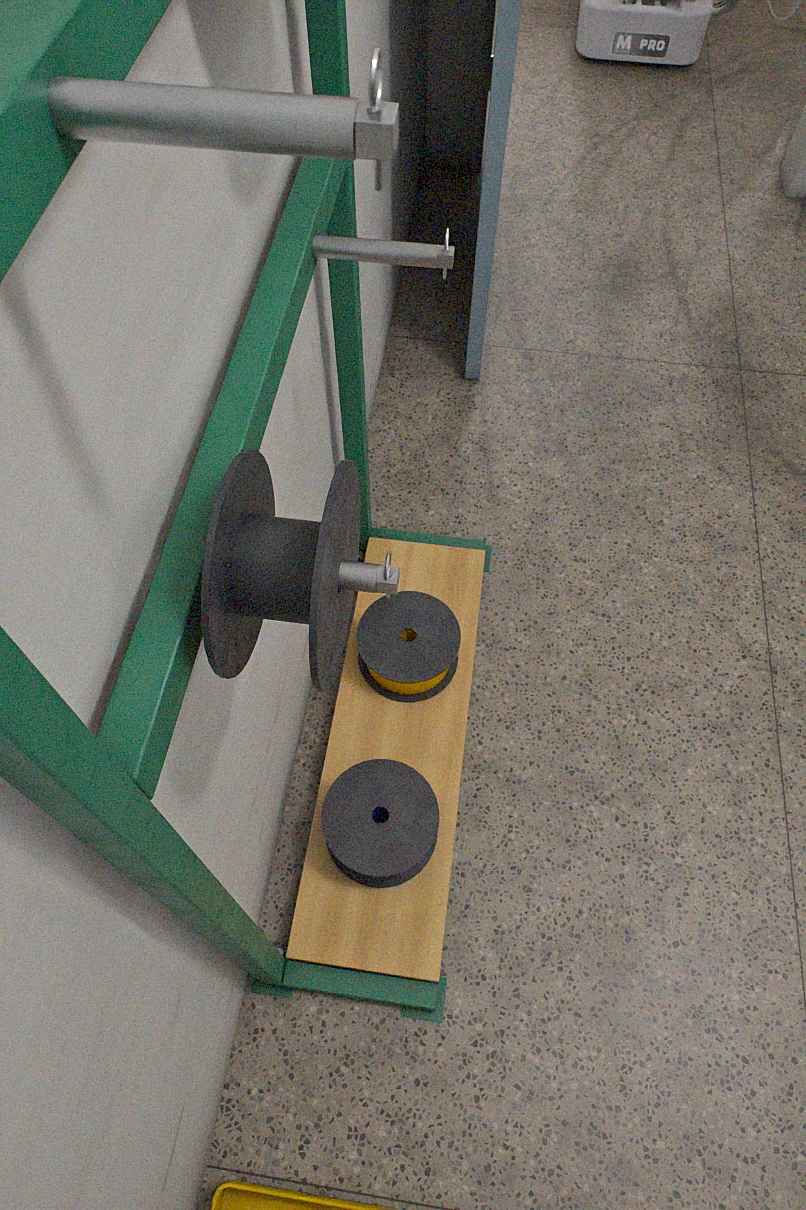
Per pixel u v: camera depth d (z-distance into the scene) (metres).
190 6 0.671
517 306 2.254
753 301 2.259
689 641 1.709
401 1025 1.341
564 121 2.732
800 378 2.104
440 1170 1.240
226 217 0.818
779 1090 1.291
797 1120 1.270
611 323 2.216
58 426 0.543
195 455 0.813
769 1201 1.218
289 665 1.409
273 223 0.986
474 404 2.063
